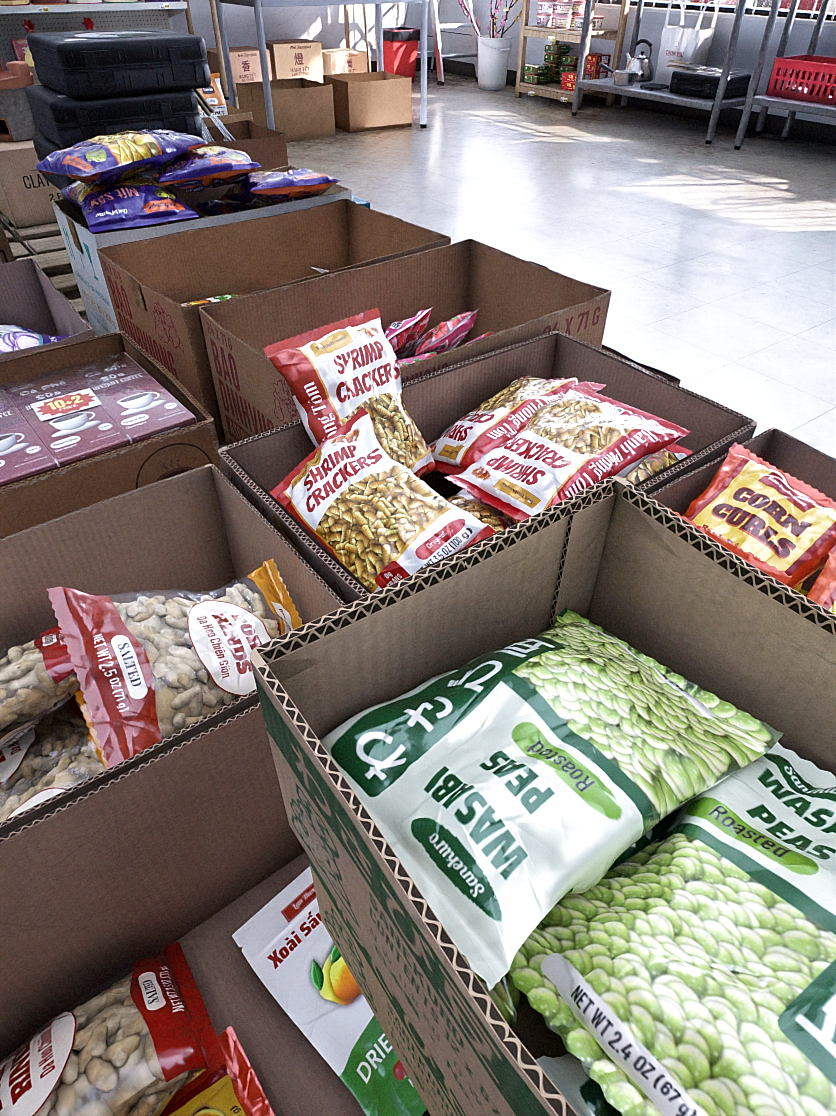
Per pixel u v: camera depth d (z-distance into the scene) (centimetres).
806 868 24.5
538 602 37.9
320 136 411.8
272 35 556.2
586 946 24.0
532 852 25.1
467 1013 19.4
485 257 140.6
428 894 25.3
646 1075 20.9
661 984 21.9
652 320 214.4
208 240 147.5
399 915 21.9
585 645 33.9
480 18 583.3
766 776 30.0
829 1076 19.6
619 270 247.6
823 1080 19.6
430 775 28.2
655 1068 20.8
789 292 233.4
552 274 129.4
